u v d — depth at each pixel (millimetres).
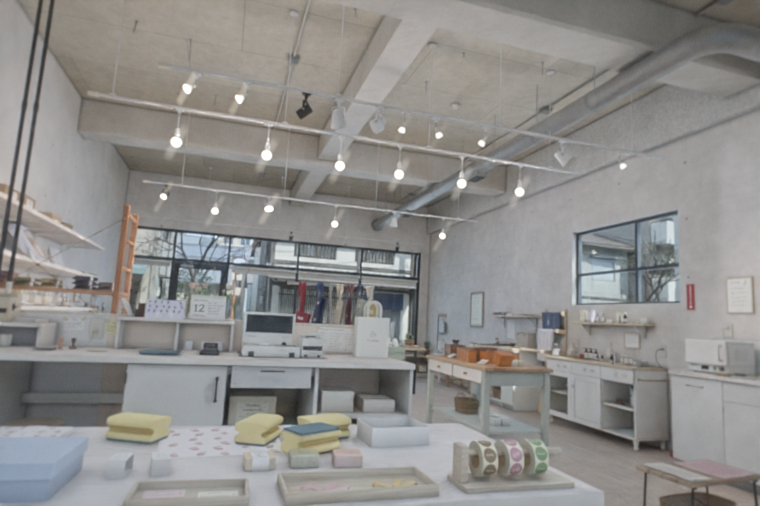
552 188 7235
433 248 11282
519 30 3759
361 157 7569
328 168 7489
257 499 896
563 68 5126
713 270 4717
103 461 1068
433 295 11041
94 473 989
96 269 8008
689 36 3561
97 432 1309
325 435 1221
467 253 9642
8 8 4327
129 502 807
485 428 4360
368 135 7277
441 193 7752
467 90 5719
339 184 10024
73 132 6300
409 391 2783
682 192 5122
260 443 1249
